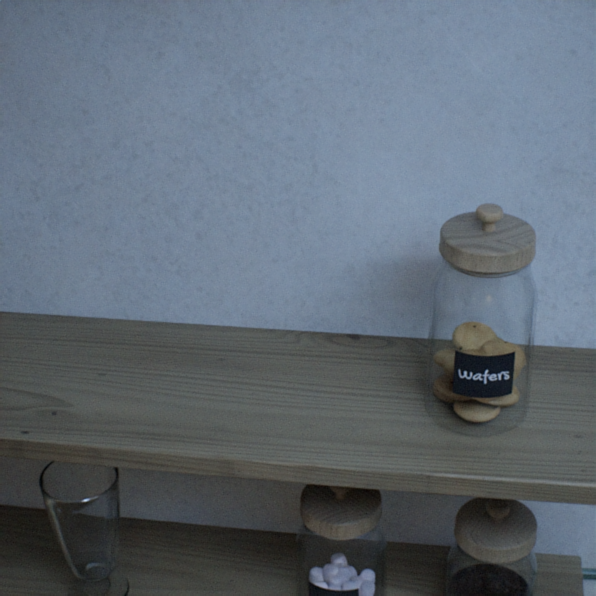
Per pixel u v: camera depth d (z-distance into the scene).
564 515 1.273
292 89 1.064
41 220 1.182
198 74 1.071
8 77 1.103
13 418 1.072
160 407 1.083
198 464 1.023
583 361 1.132
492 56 1.017
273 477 1.016
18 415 1.076
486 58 1.019
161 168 1.129
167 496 1.352
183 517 1.366
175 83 1.080
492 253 0.940
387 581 1.272
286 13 1.027
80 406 1.087
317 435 1.039
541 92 1.027
